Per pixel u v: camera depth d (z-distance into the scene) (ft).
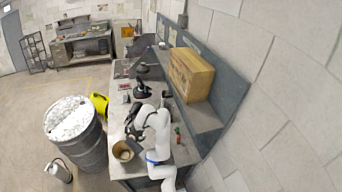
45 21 8.321
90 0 9.122
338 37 0.500
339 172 0.444
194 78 2.144
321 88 0.753
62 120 3.579
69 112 3.883
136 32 7.060
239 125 1.933
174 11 3.868
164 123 2.074
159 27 5.469
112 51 12.254
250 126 1.712
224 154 2.341
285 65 1.122
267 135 1.422
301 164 0.913
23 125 5.356
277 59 1.207
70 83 9.136
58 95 7.958
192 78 2.127
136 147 2.532
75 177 4.367
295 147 1.024
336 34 0.508
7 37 6.640
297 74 0.997
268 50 1.306
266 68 1.375
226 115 2.112
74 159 3.824
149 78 5.530
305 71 0.904
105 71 10.840
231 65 1.978
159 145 2.303
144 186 4.123
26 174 3.407
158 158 2.438
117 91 4.715
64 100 4.248
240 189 1.863
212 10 2.152
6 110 5.579
